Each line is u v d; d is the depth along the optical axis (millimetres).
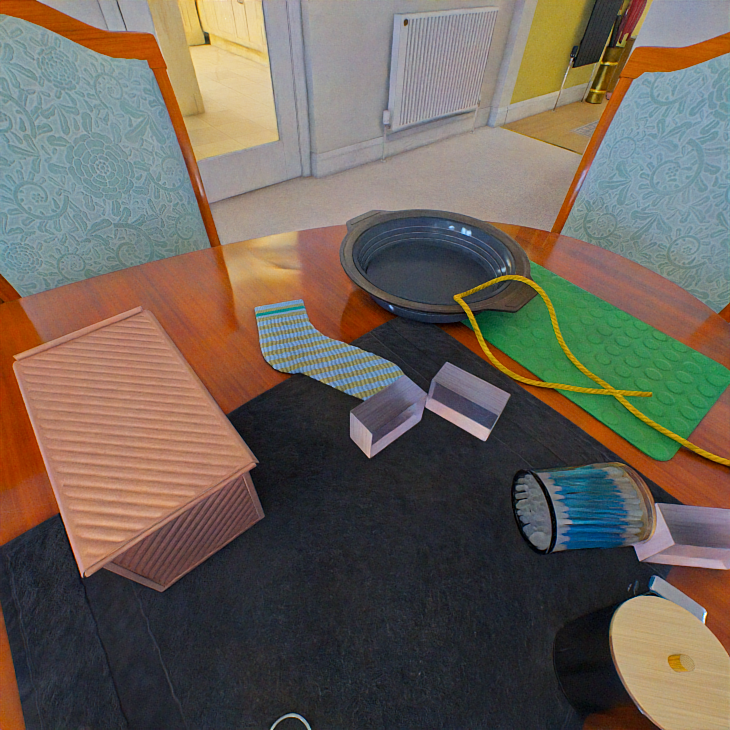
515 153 2993
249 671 282
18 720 264
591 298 591
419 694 276
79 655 285
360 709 270
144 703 269
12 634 292
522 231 723
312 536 346
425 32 2378
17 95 561
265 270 617
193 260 629
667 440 426
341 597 315
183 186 749
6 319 524
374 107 2566
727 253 687
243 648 291
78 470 263
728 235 679
